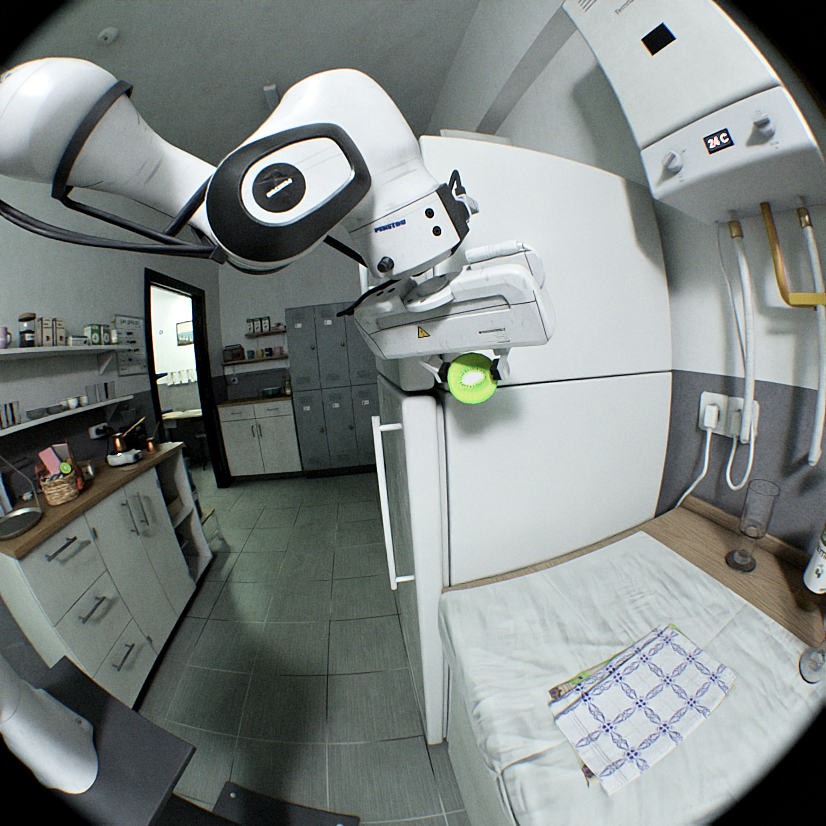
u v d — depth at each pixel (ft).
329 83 0.474
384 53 3.210
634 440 1.757
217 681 2.908
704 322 1.472
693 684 0.479
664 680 0.574
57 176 0.303
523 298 0.759
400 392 1.758
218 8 1.374
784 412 0.885
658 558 1.286
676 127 0.741
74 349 3.210
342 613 4.642
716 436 1.454
